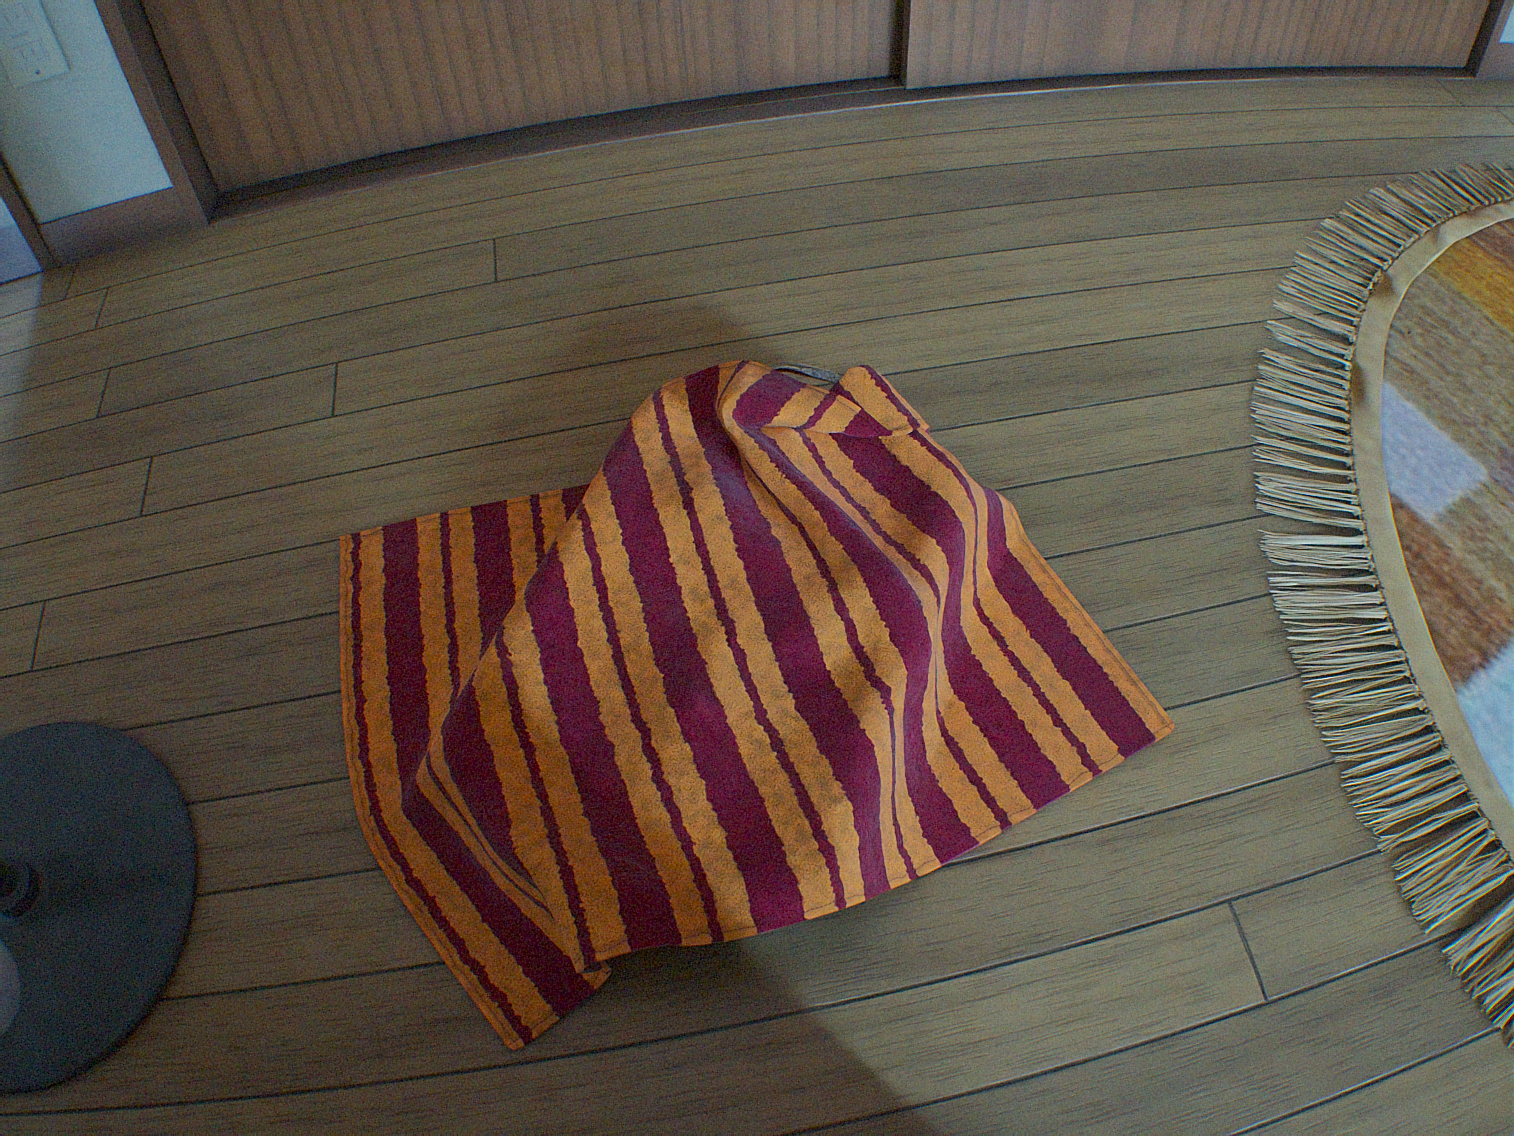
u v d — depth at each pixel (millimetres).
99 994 648
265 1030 650
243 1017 654
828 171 1176
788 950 687
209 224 1165
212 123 1121
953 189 1154
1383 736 757
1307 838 719
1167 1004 657
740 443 809
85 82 984
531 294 1063
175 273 1117
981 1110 623
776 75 1257
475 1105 627
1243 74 1317
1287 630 820
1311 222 1129
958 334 1017
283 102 1127
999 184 1160
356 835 734
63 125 1013
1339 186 1173
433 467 933
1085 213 1129
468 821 690
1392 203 1153
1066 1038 648
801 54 1240
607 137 1223
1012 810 737
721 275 1072
